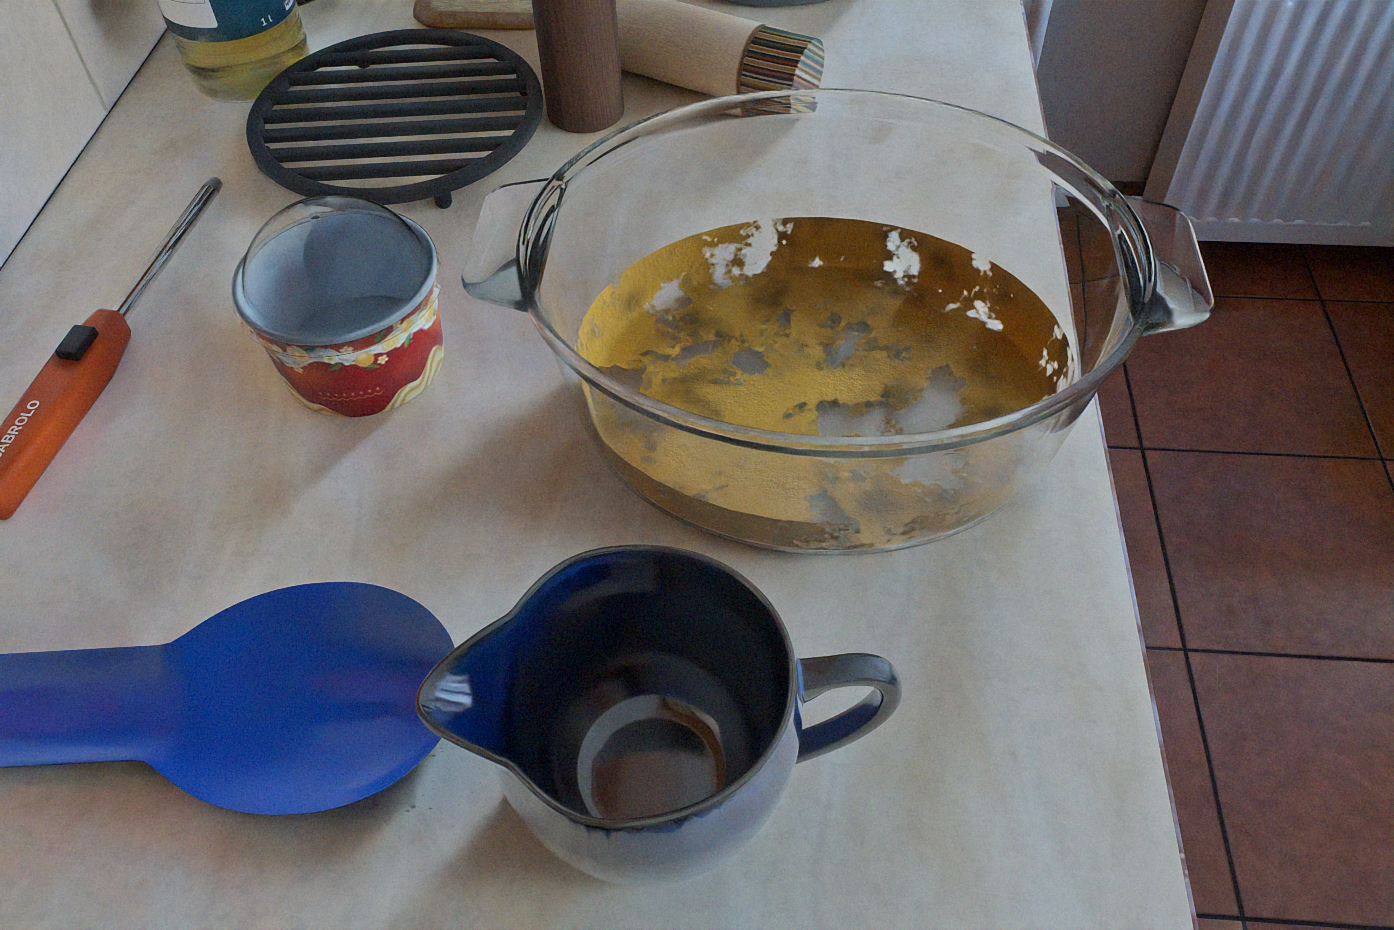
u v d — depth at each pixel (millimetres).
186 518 534
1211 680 1428
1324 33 1564
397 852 431
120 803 446
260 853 432
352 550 520
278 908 419
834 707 465
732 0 808
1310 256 1920
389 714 459
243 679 469
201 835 437
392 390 564
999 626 487
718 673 450
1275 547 1551
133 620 499
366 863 429
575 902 418
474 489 541
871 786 444
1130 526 1579
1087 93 1812
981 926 409
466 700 391
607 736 453
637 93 745
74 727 459
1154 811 435
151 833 438
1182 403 1720
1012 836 430
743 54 696
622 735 453
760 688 434
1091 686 468
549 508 533
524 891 421
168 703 462
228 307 625
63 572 516
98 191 692
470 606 500
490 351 599
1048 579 502
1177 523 1580
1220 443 1669
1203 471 1637
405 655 470
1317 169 1726
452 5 800
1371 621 1476
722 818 358
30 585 512
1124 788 441
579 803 434
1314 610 1488
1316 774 1347
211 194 669
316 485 544
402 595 473
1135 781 442
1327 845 1294
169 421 573
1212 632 1471
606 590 429
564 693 446
